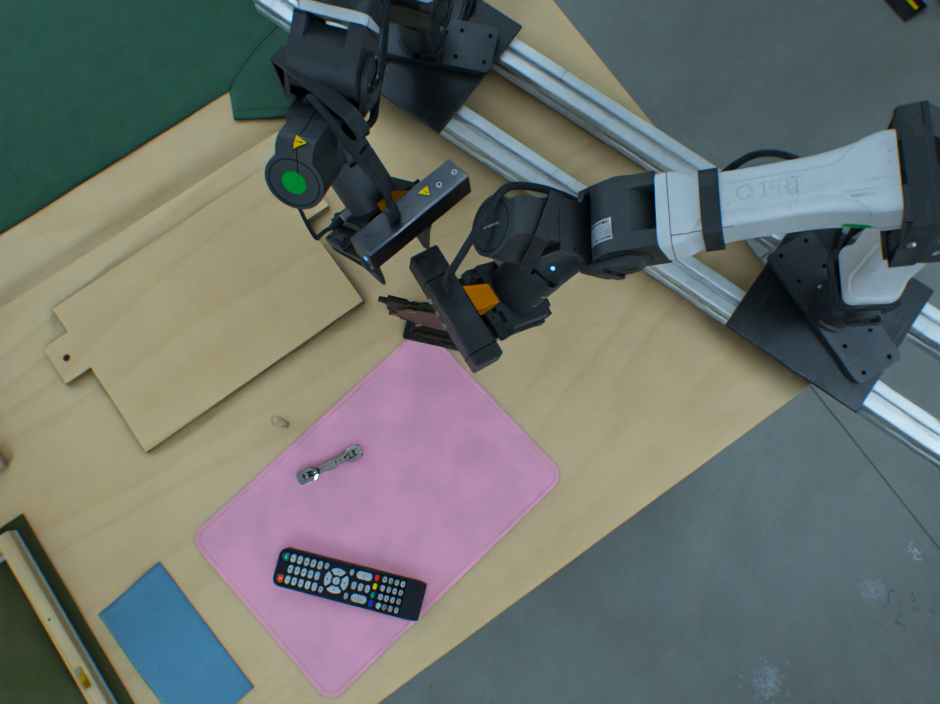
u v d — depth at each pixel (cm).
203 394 99.8
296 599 96.2
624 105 107.9
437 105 103.1
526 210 64.9
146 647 95.1
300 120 67.7
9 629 95.6
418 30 97.6
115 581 96.9
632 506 98.1
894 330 97.2
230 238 103.6
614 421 100.0
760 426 189.5
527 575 96.7
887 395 96.3
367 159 74.6
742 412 100.1
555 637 181.0
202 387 100.0
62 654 93.0
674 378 101.0
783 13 209.4
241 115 116.0
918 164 54.3
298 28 66.2
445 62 103.1
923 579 182.8
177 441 100.0
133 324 101.6
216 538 97.6
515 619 181.8
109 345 101.1
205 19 119.1
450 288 69.7
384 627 95.5
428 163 106.6
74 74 117.6
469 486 98.5
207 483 99.0
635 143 102.6
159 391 100.0
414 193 70.8
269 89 116.9
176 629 95.6
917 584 182.6
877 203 55.6
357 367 101.6
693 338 101.9
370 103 70.9
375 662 95.0
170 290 102.4
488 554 97.2
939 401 190.3
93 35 118.7
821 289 94.4
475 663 180.1
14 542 95.4
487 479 98.7
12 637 95.4
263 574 96.7
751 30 208.6
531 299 75.4
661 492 98.4
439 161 106.6
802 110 204.3
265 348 100.9
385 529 97.6
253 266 102.9
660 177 63.6
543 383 101.0
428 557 97.0
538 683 179.2
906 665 179.4
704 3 210.1
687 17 209.4
